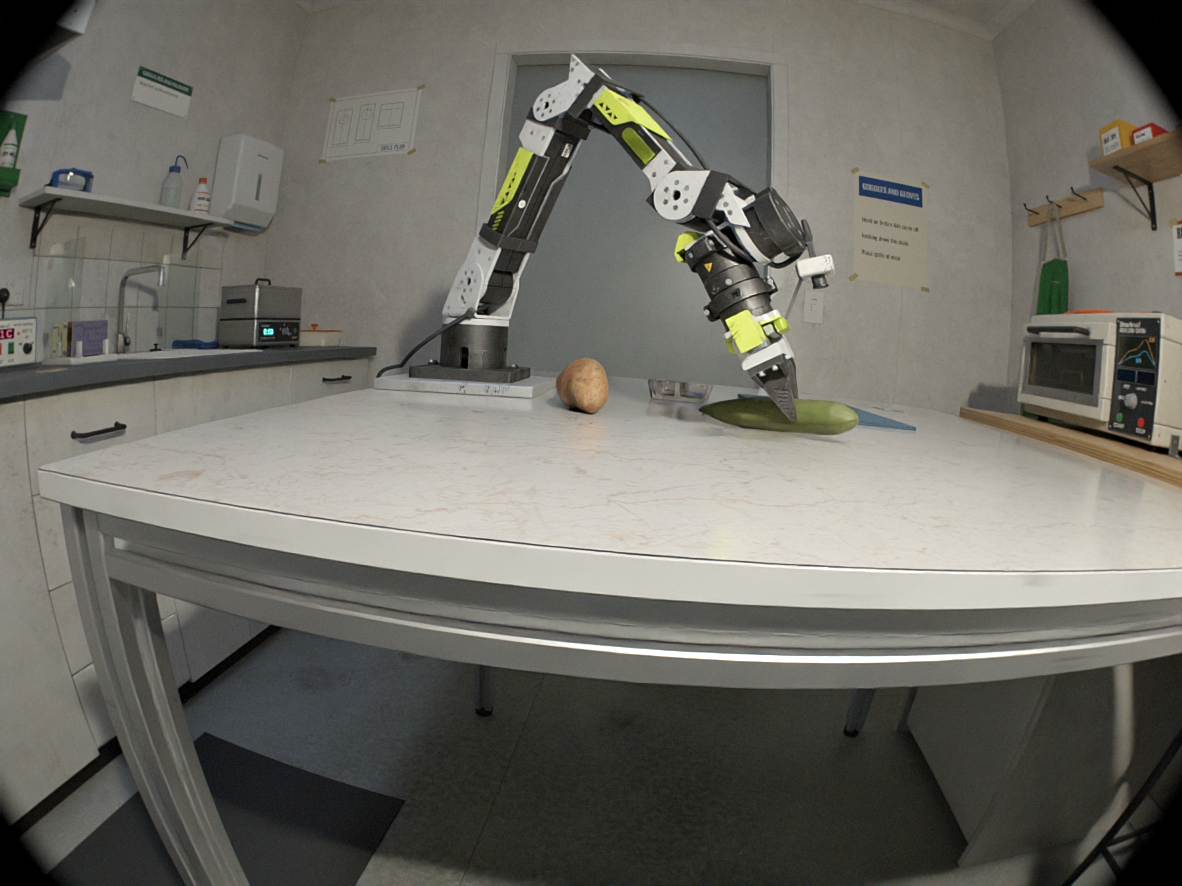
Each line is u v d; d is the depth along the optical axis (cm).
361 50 202.3
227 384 137.1
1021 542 25.8
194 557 26.4
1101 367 83.7
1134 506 35.5
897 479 40.5
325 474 31.2
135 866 69.4
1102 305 128.8
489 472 34.6
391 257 217.1
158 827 32.1
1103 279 126.9
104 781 88.4
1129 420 77.1
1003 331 190.6
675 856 101.2
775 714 154.1
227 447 35.9
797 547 24.5
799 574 22.6
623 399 82.9
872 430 70.6
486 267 78.1
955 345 194.9
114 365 93.6
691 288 216.6
